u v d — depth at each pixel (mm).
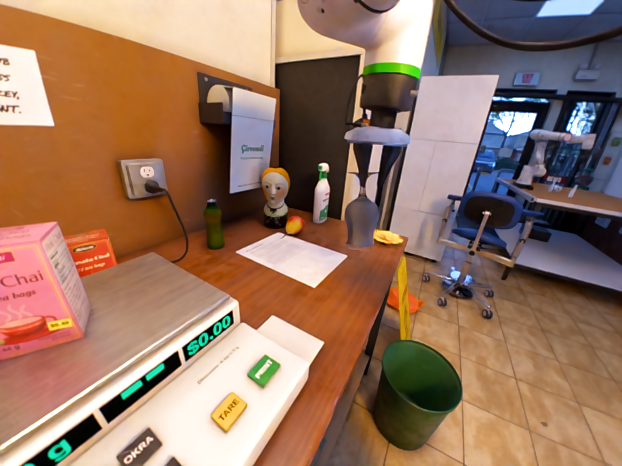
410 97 382
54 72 416
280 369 300
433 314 1701
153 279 369
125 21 511
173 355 270
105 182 541
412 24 327
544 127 3523
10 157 395
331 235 869
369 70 376
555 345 1466
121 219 592
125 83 523
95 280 353
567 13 2472
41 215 453
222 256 661
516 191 2386
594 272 2040
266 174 818
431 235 2381
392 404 843
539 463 858
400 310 1163
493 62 3592
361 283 586
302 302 501
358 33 321
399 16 314
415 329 1547
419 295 1913
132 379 232
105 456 197
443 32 2978
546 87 3362
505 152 4033
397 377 1097
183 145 689
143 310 304
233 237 787
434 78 1951
